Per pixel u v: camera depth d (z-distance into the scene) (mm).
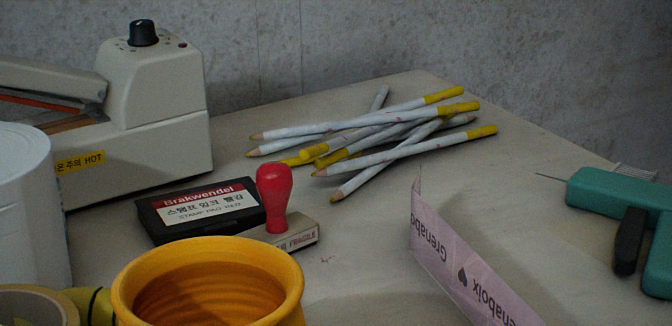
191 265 455
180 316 468
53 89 708
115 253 679
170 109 745
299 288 416
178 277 456
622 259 628
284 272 436
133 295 428
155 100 735
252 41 923
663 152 1318
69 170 712
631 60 1217
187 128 757
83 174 720
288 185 650
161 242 675
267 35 929
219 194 726
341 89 960
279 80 954
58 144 707
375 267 656
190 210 703
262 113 908
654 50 1234
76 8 821
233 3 898
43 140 608
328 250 678
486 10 1062
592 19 1154
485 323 579
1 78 683
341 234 698
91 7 827
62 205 675
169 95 740
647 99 1260
